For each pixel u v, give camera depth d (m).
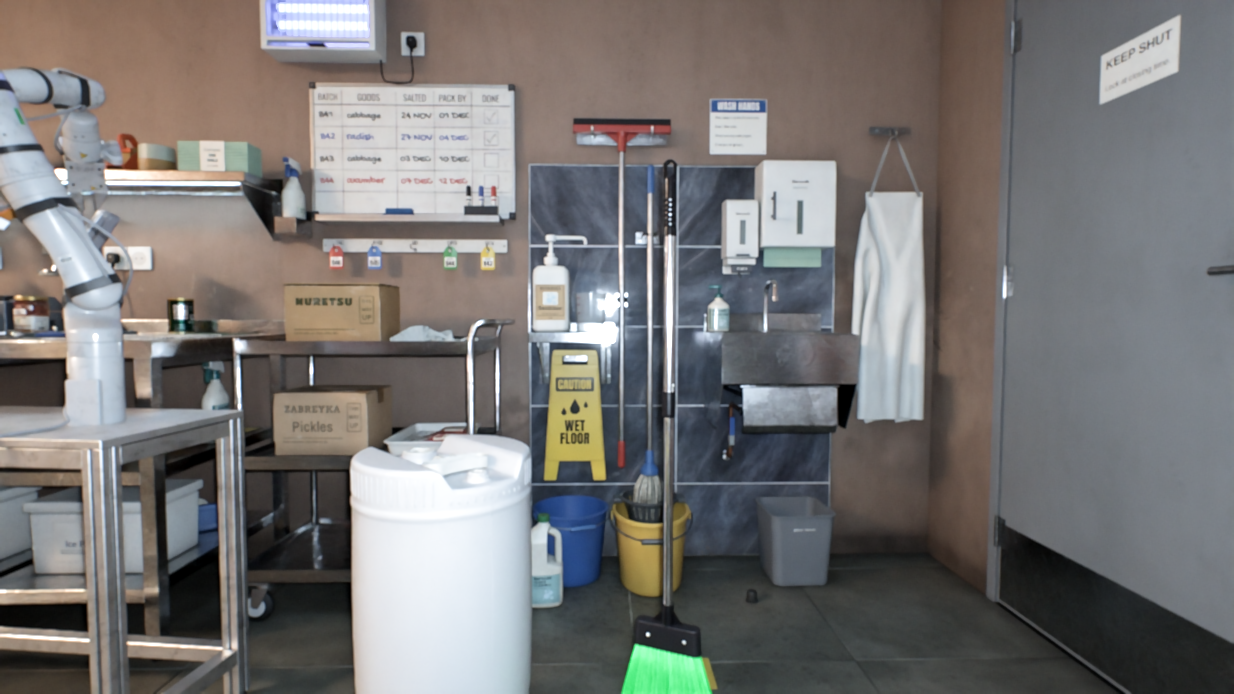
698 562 2.301
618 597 2.013
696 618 1.873
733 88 2.294
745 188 2.303
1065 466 1.684
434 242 2.283
